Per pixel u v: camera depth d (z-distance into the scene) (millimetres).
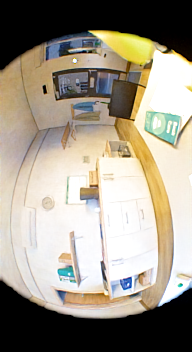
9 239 833
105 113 2473
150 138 334
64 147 2199
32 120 2044
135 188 1316
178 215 187
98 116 2507
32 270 643
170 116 179
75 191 1682
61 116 2351
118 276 631
